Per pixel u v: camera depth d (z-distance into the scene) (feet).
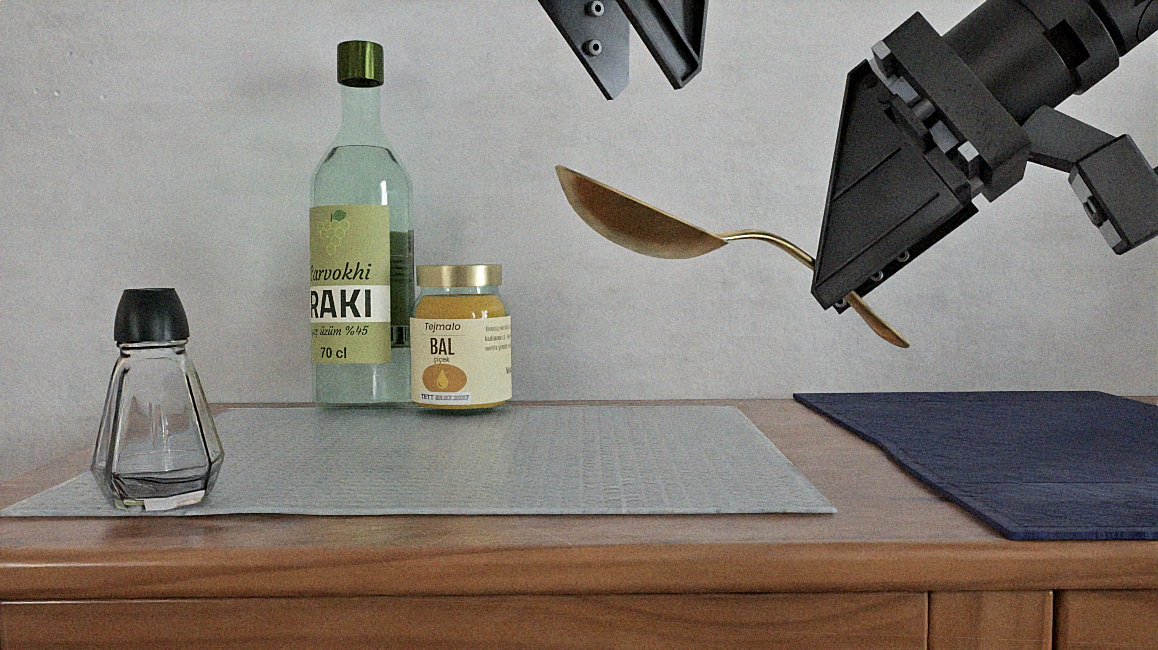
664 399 2.842
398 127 2.776
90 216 2.791
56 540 1.449
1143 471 1.790
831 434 2.232
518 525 1.511
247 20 2.751
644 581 1.399
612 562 1.397
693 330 2.827
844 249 1.464
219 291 2.810
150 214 2.791
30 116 2.768
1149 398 2.726
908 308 2.826
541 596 1.442
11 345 2.818
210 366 2.827
